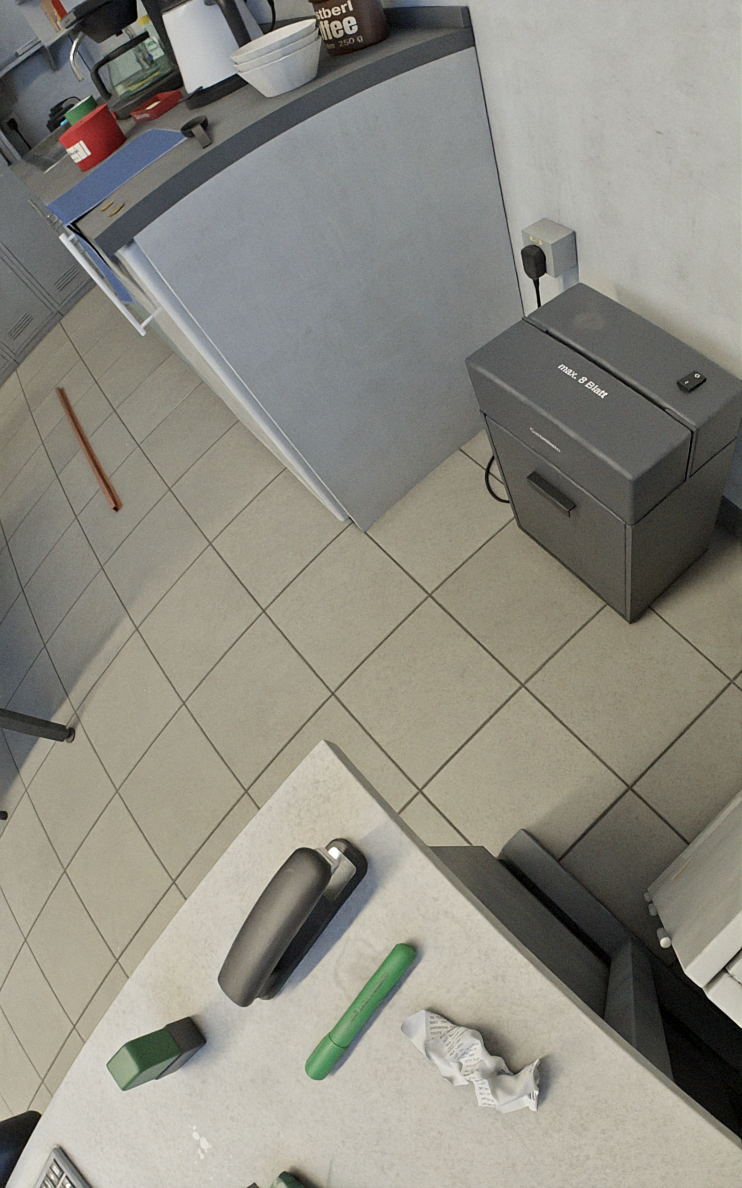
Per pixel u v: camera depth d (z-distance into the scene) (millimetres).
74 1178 351
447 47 430
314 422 900
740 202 532
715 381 717
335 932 404
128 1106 378
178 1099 381
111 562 1256
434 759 1171
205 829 1151
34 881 1130
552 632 1207
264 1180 372
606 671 1194
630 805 1155
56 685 1208
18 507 1308
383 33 401
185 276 503
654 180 573
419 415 1093
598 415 708
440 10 380
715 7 284
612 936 1079
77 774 1171
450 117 556
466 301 927
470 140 617
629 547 873
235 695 1195
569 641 1205
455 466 1269
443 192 682
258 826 415
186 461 1297
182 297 526
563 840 1147
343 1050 379
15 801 1162
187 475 1289
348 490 1105
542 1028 394
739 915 390
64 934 1111
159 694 1198
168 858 1142
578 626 1208
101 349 1405
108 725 1189
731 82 375
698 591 1218
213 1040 390
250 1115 381
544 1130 383
